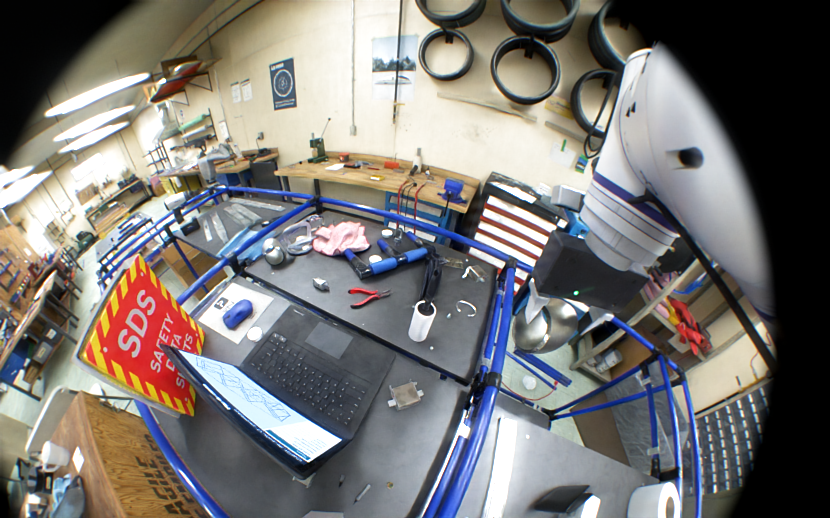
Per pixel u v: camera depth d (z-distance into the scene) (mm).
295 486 350
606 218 109
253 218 896
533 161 1178
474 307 617
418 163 1606
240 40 992
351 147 1857
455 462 397
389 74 1132
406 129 1495
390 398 465
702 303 579
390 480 366
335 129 1749
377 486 359
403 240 814
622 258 121
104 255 1265
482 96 1001
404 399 435
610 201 100
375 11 674
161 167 3789
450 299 639
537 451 381
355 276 684
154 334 330
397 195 1574
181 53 1057
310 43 1015
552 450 378
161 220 951
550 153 1051
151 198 4774
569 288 184
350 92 1374
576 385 1373
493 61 667
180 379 392
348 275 686
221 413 213
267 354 498
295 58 1171
